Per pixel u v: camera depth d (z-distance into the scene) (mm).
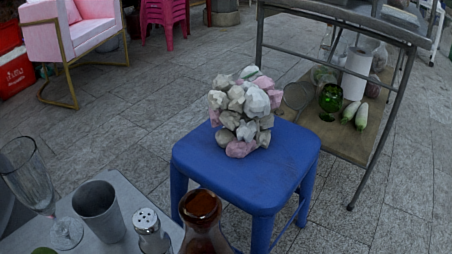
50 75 2048
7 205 613
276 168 607
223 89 597
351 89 1155
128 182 463
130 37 2702
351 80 1134
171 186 721
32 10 1235
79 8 1777
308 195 817
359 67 1080
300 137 697
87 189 352
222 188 566
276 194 546
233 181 576
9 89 1728
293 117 1065
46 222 370
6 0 1590
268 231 564
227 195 565
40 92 1790
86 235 364
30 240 333
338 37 803
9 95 1746
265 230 556
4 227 559
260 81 590
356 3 741
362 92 1161
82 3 1745
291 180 577
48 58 1426
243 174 593
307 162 623
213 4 2863
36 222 366
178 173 672
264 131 656
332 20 707
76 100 1555
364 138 957
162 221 400
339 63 1409
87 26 1615
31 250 318
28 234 342
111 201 374
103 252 344
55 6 1184
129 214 406
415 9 988
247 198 539
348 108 1040
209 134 705
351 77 1128
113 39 2388
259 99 531
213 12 2919
